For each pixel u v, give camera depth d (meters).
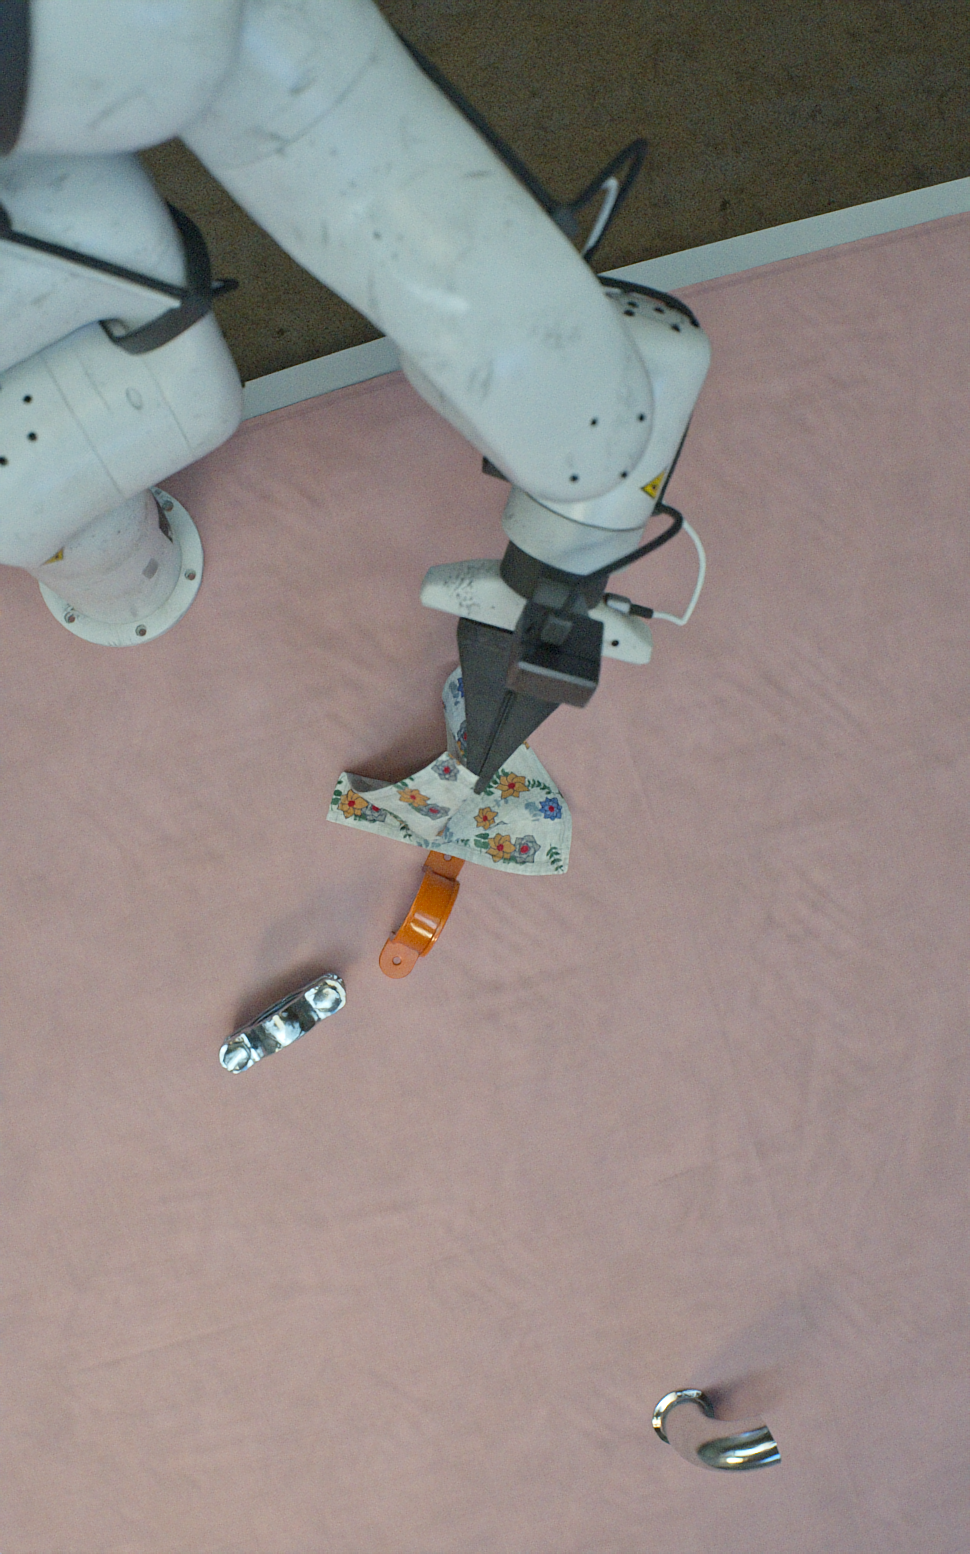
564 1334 0.809
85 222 0.427
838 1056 0.815
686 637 0.823
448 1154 0.813
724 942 0.817
